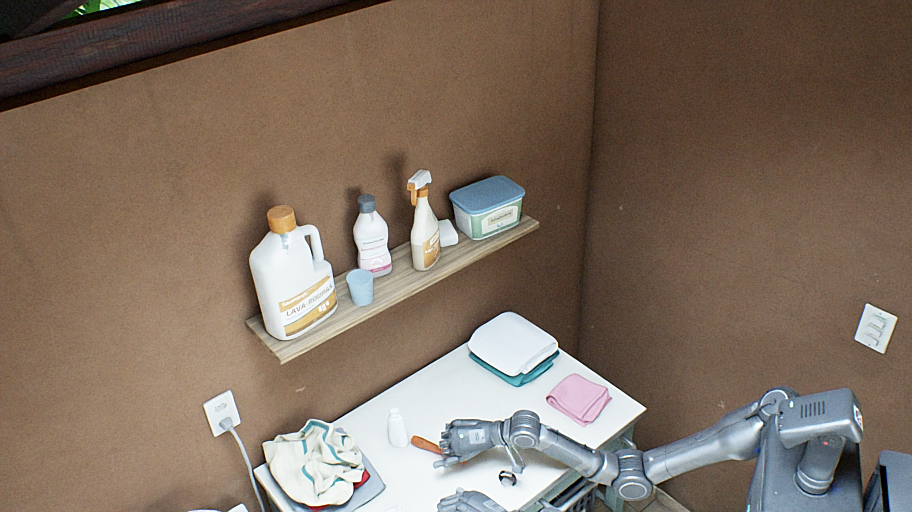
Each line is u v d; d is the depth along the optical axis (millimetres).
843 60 1677
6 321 1448
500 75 2033
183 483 1917
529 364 2242
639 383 2721
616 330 2704
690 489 2730
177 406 1802
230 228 1688
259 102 1602
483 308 2428
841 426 1319
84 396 1628
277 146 1677
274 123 1648
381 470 2017
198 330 1749
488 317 2467
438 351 2371
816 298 1983
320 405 2125
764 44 1812
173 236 1605
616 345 2739
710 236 2186
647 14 2049
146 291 1618
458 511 1493
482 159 2128
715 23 1895
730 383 2358
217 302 1750
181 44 1504
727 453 1779
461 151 2060
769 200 1978
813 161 1833
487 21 1921
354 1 1721
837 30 1660
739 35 1856
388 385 2283
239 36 1557
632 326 2625
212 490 1994
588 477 1914
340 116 1753
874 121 1676
